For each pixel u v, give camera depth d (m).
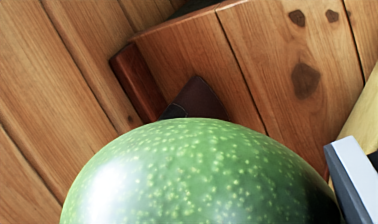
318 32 0.388
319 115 0.450
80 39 0.439
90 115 0.437
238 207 0.068
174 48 0.480
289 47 0.414
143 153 0.078
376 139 0.284
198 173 0.072
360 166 0.064
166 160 0.075
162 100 0.530
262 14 0.403
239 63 0.454
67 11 0.426
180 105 0.436
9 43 0.352
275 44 0.419
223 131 0.084
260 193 0.071
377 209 0.054
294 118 0.469
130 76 0.479
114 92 0.478
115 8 0.502
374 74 0.356
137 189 0.072
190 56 0.477
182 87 0.514
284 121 0.478
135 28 0.536
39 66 0.383
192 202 0.068
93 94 0.448
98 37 0.466
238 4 0.408
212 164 0.074
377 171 0.066
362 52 0.379
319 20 0.379
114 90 0.478
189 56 0.478
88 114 0.435
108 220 0.070
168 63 0.498
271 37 0.416
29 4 0.379
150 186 0.071
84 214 0.074
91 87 0.450
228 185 0.071
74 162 0.405
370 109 0.328
